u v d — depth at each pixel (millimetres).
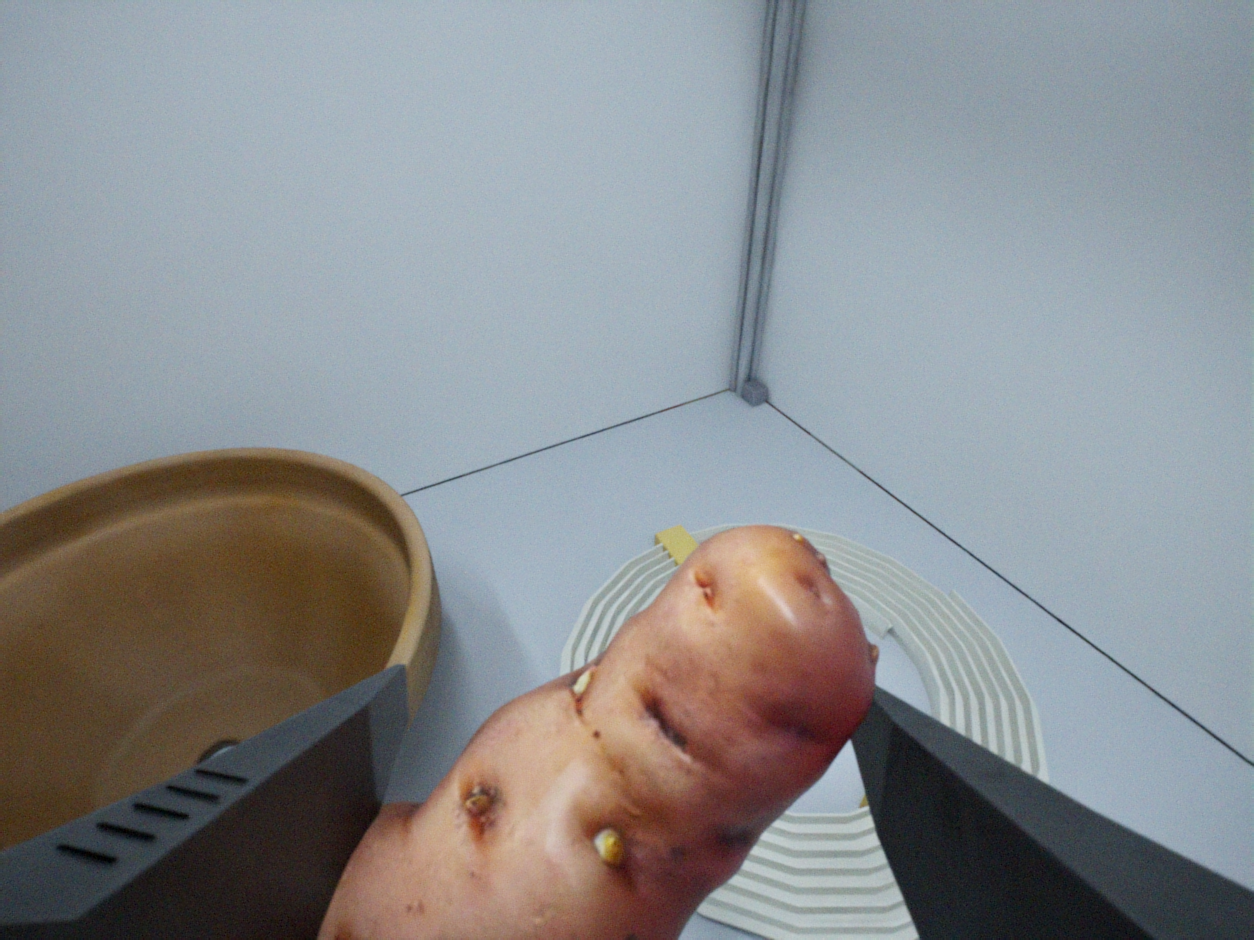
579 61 467
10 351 401
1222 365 347
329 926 85
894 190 485
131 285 412
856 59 479
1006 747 385
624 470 613
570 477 606
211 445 487
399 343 514
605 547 538
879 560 506
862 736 103
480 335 543
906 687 437
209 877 65
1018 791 74
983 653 443
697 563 97
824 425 631
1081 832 67
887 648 460
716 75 520
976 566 517
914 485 556
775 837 356
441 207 475
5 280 382
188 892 63
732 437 650
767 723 86
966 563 520
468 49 431
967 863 76
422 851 88
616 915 82
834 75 499
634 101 500
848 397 591
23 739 370
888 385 547
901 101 459
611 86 486
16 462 434
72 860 59
